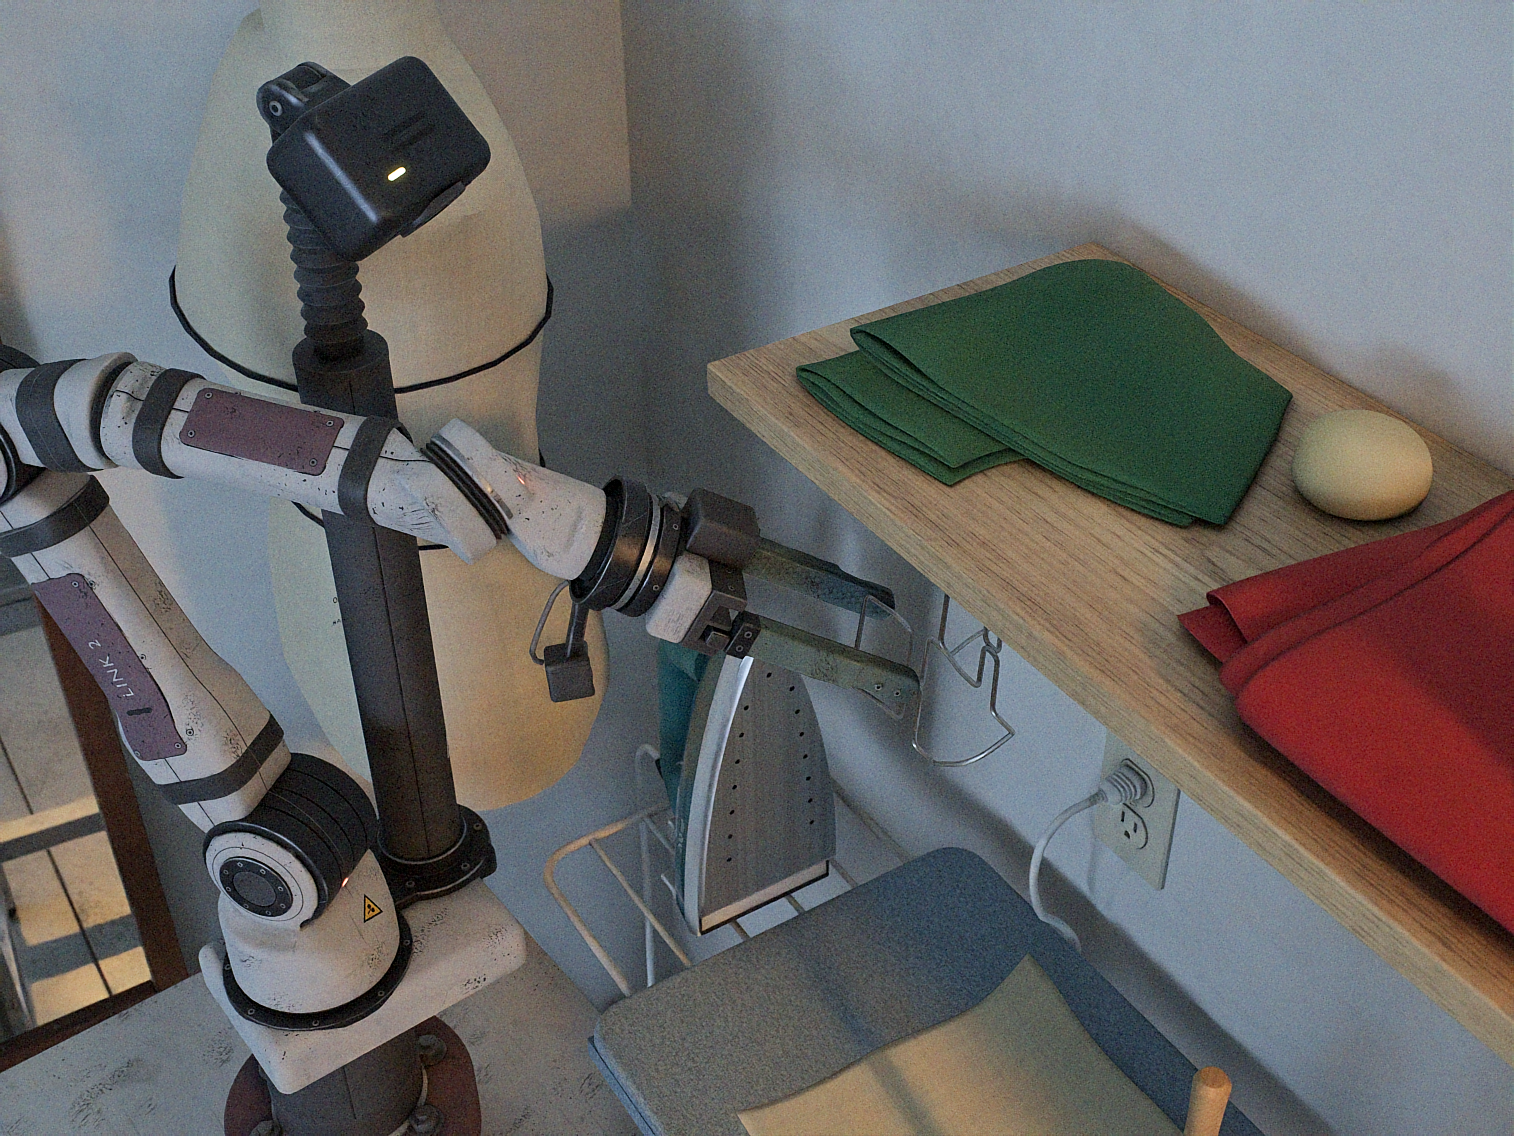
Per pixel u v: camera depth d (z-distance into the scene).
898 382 0.928
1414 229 0.876
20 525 0.971
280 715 1.694
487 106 1.141
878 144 1.249
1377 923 0.647
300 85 0.904
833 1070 1.207
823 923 1.312
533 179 1.551
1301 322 0.961
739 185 1.437
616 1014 1.247
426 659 1.121
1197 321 0.958
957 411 0.900
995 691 0.948
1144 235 1.045
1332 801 0.690
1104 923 1.329
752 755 1.226
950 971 1.274
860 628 0.979
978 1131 1.166
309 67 0.916
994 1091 1.191
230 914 1.104
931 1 1.145
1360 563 0.780
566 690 0.951
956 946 1.293
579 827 1.993
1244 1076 1.238
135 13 1.305
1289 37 0.904
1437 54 0.832
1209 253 1.004
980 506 0.854
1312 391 0.936
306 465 0.887
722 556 0.916
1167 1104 1.181
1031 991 1.258
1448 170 0.848
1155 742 0.728
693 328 1.593
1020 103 1.102
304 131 0.862
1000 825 1.413
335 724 1.399
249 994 1.120
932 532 0.838
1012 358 0.931
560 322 1.641
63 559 0.979
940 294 1.027
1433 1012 1.050
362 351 0.999
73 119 1.319
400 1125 1.213
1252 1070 1.227
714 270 1.522
